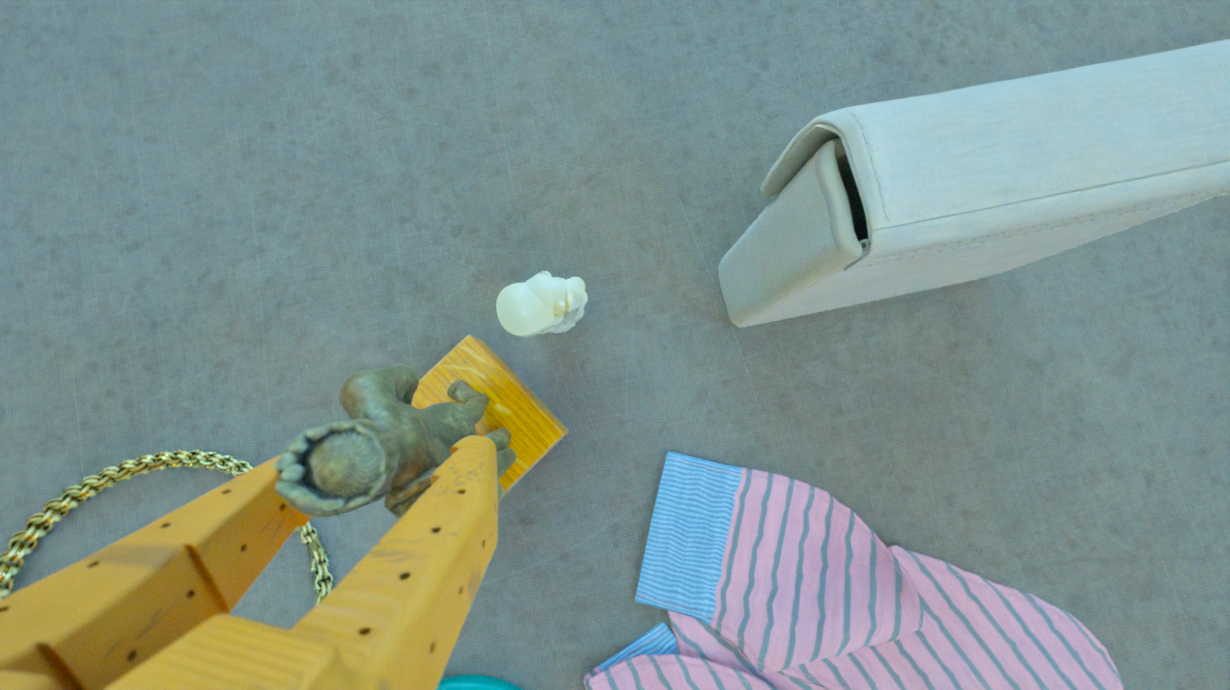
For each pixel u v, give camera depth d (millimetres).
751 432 254
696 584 242
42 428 252
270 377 255
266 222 263
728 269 229
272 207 264
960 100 131
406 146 268
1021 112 130
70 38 273
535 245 263
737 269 219
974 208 129
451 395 227
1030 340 260
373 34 275
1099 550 249
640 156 269
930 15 278
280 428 253
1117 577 248
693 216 265
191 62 272
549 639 243
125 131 268
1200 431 256
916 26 277
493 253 263
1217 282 264
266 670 56
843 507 249
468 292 260
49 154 266
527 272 262
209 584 94
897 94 273
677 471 249
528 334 205
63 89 270
